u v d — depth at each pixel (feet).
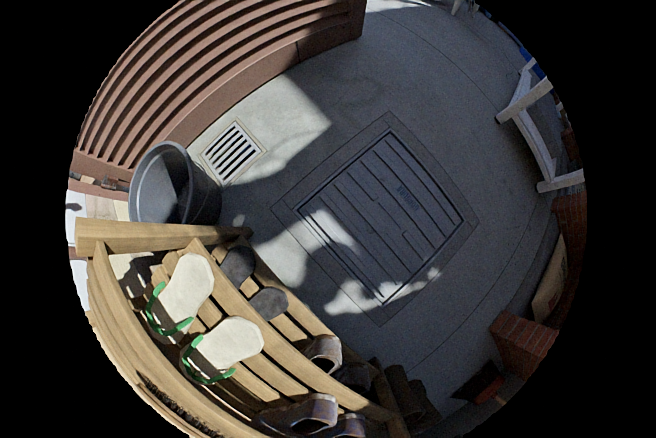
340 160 1.963
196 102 1.538
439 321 1.868
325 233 1.957
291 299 1.569
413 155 1.976
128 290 0.913
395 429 0.712
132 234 0.493
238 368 0.900
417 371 1.828
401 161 1.994
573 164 1.414
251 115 1.999
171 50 0.775
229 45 1.186
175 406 0.237
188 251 0.939
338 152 1.968
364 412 0.874
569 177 0.957
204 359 0.844
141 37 0.298
